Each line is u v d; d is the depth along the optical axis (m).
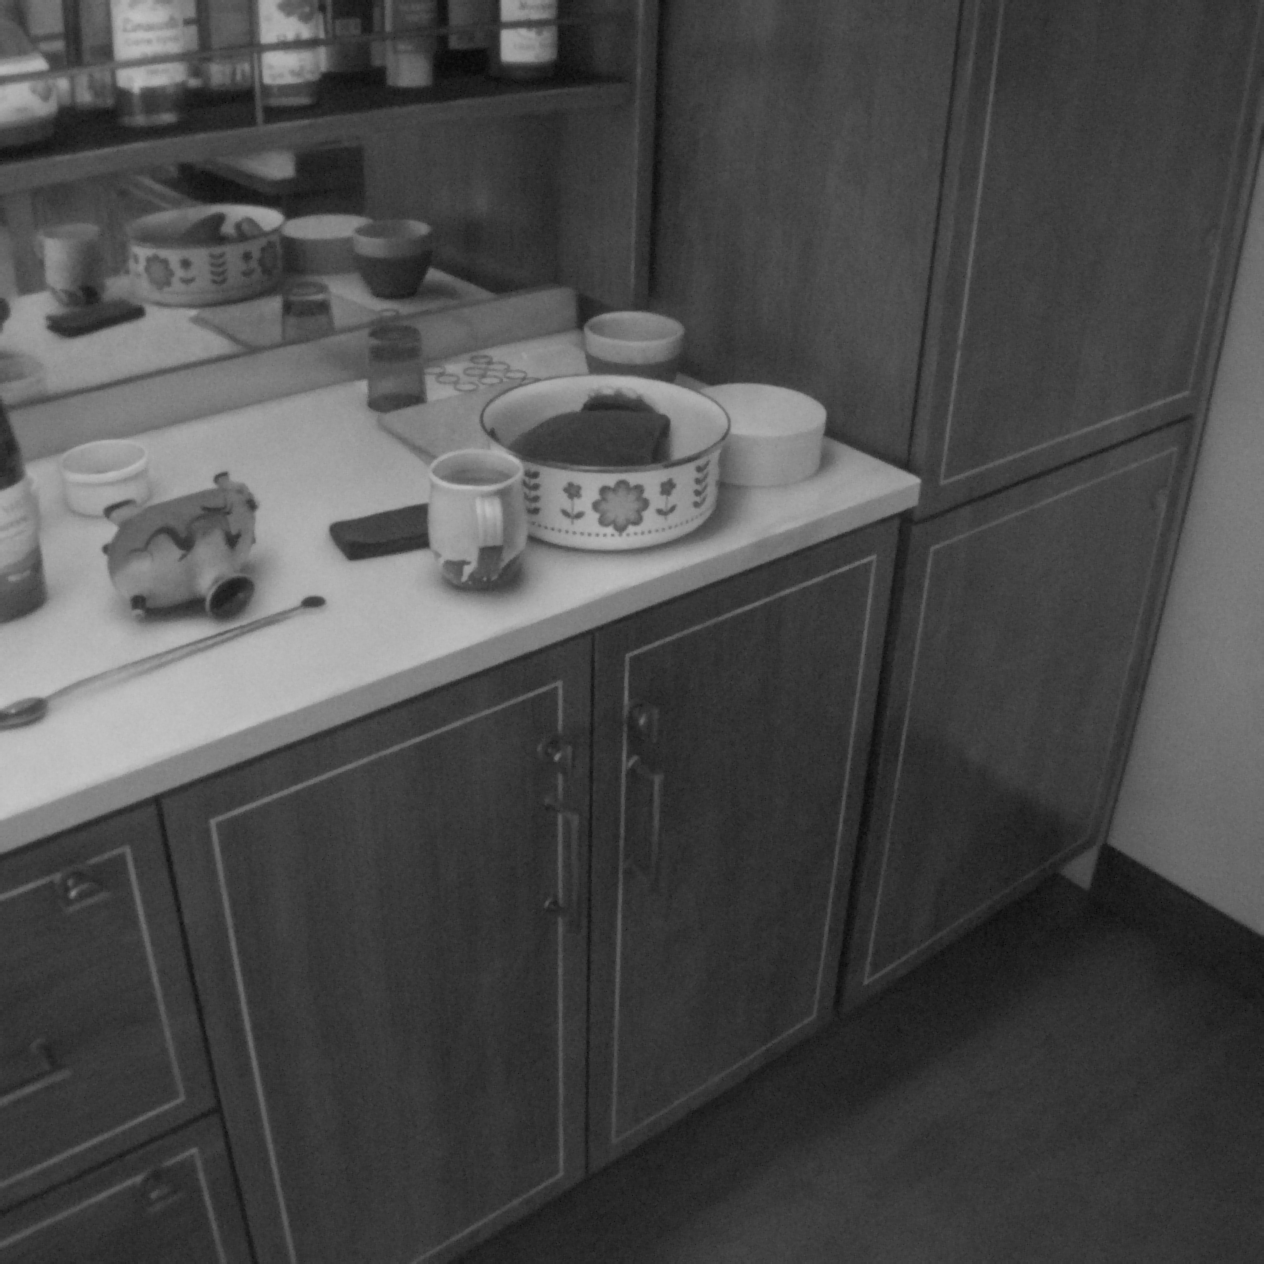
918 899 1.914
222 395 1.583
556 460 1.342
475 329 1.774
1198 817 2.085
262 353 1.595
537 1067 1.503
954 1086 1.946
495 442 1.296
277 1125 1.278
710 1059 1.731
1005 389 1.555
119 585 1.155
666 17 1.598
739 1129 1.873
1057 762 2.023
